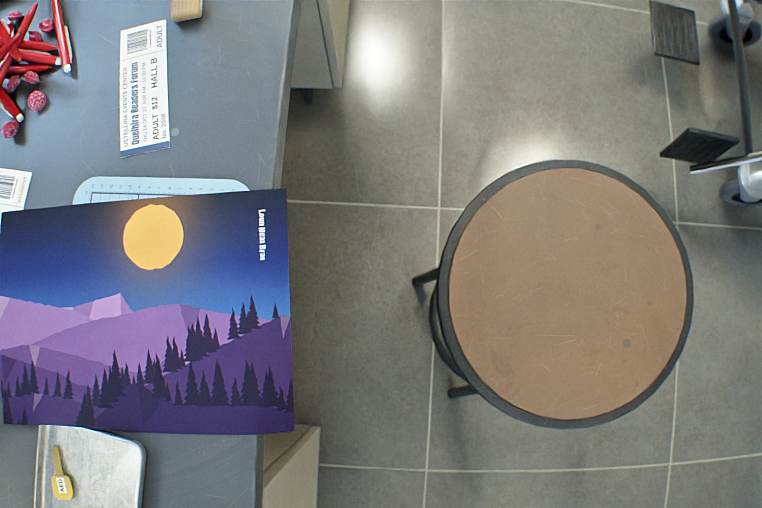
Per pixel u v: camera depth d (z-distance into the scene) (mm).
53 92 565
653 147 1495
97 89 564
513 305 773
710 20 1564
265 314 526
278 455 890
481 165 1489
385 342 1419
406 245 1457
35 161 552
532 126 1505
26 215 541
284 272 534
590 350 762
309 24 1119
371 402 1396
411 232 1462
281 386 522
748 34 1459
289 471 863
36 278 531
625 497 1344
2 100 551
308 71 1328
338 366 1410
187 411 510
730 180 1479
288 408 523
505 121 1508
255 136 552
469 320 771
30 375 515
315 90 1526
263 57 566
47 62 561
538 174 802
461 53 1541
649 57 1540
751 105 1517
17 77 555
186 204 539
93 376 515
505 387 756
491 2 1568
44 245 536
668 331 764
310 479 1133
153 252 532
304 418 1390
